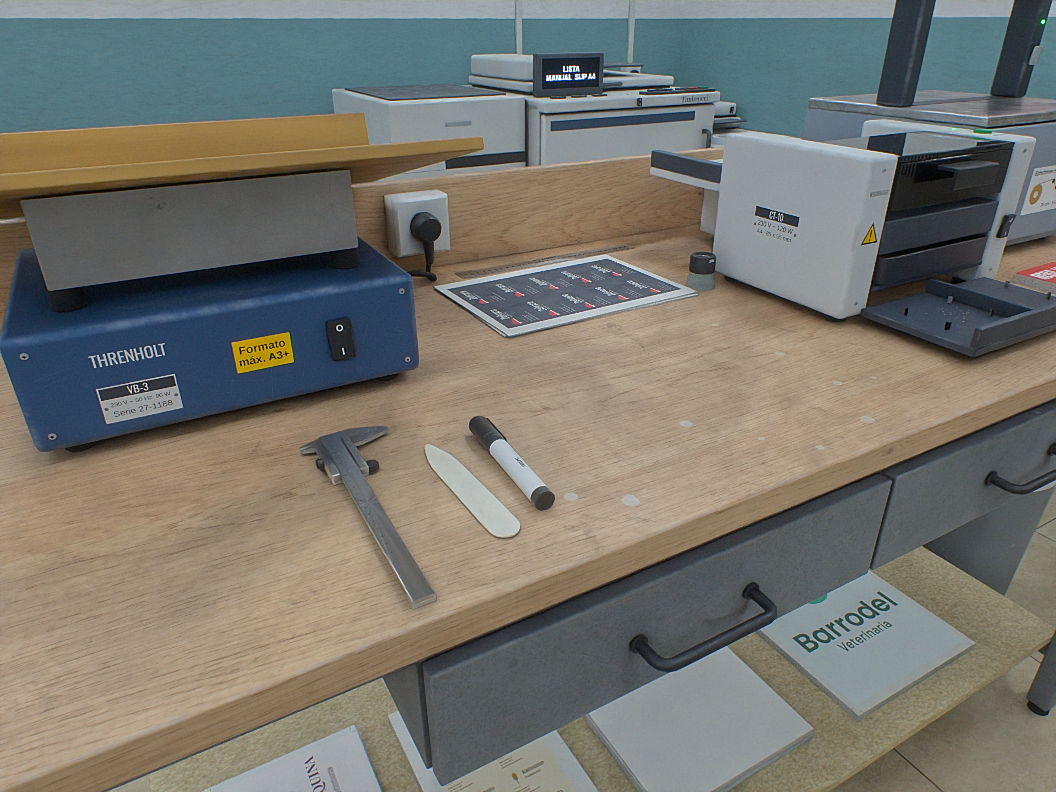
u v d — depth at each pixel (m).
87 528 0.539
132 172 0.541
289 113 2.635
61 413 0.600
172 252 0.630
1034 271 1.045
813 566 0.715
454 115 2.230
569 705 0.603
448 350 0.829
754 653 1.341
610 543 0.523
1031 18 1.191
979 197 0.962
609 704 1.210
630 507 0.562
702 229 1.247
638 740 1.150
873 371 0.778
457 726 0.543
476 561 0.506
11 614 0.461
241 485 0.589
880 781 1.310
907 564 1.560
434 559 0.508
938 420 0.683
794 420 0.683
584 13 3.042
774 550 0.667
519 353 0.822
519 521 0.546
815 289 0.896
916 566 1.555
